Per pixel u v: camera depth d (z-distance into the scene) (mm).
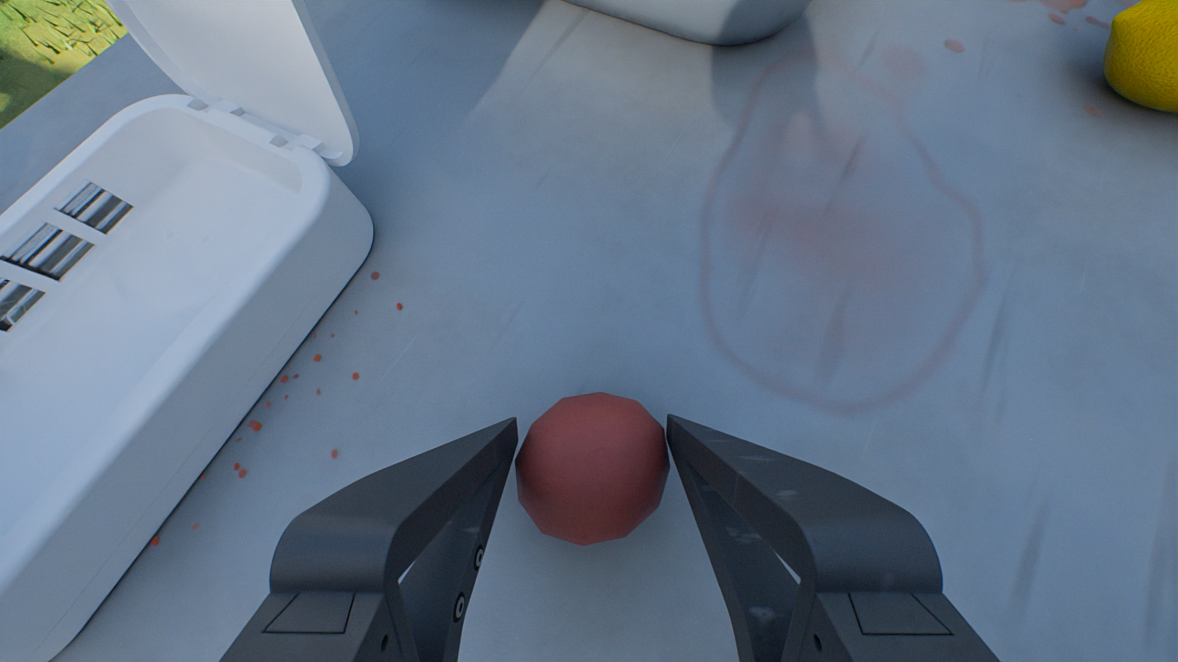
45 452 162
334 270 180
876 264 182
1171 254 176
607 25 245
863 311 175
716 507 109
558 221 199
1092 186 190
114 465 133
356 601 64
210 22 155
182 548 156
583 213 199
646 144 212
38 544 124
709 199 198
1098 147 197
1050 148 198
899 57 224
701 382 168
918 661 53
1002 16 230
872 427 158
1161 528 142
